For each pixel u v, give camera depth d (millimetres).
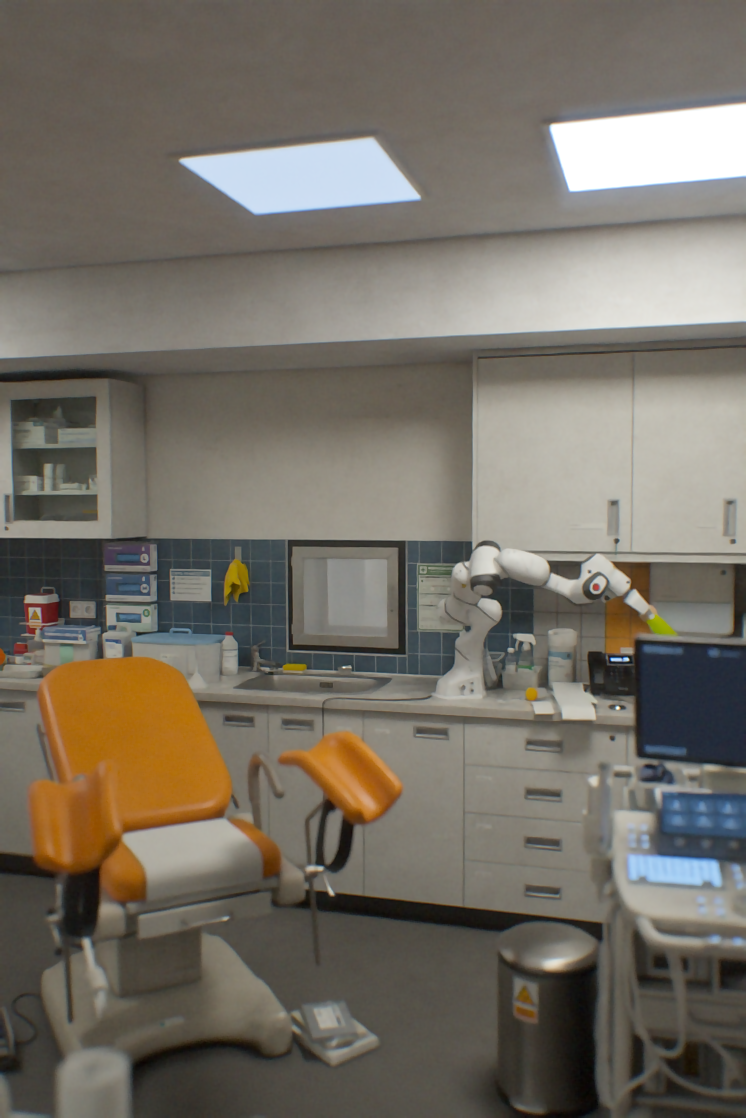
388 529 4489
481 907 3870
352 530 4537
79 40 2065
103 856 2338
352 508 4531
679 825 2424
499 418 3992
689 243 3407
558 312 3543
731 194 3133
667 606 4036
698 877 2272
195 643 4510
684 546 3821
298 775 4054
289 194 3081
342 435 4524
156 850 2810
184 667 4541
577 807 3744
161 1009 3106
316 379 4544
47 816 2382
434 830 3906
